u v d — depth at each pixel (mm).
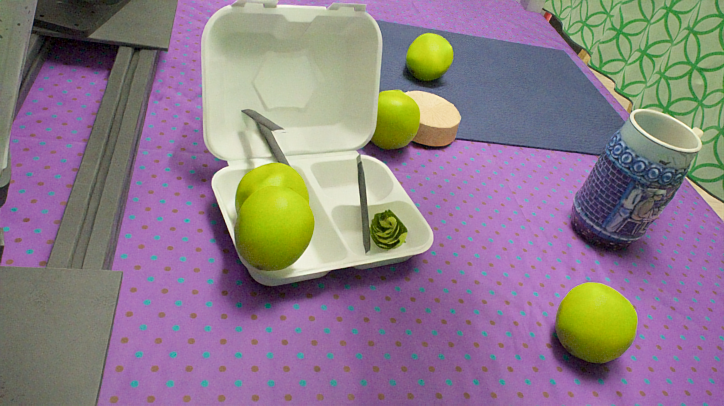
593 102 973
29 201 533
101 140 558
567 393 508
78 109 651
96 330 399
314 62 632
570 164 808
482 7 1214
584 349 512
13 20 214
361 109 658
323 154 641
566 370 527
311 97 642
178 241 538
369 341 502
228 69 592
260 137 623
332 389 458
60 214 530
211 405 426
